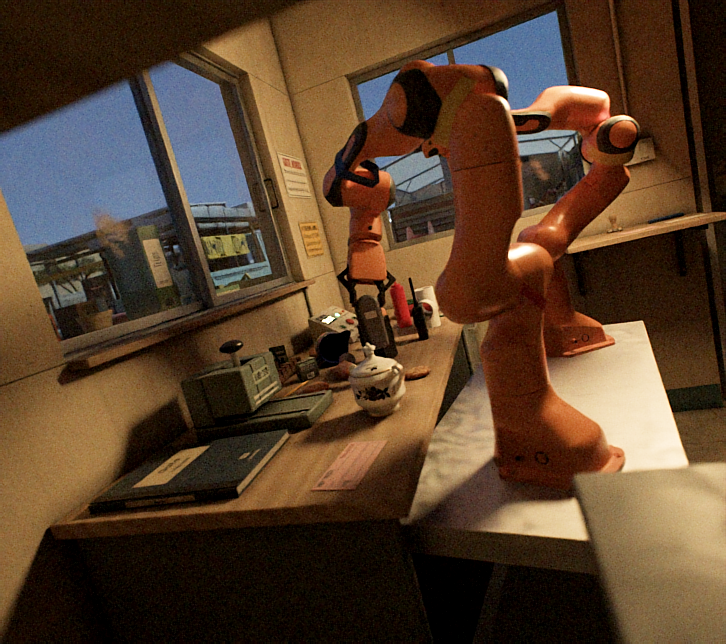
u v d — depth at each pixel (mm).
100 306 15273
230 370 987
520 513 687
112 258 1540
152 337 1048
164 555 771
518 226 2118
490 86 756
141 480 850
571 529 628
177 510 734
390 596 668
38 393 831
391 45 2089
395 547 648
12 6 126
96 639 849
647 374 1058
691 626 199
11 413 783
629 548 248
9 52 145
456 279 704
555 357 1331
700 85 1895
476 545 683
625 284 2053
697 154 1895
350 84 2245
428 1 2011
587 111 1213
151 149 1401
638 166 1940
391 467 697
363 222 1180
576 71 1961
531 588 1033
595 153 1233
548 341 1342
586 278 2090
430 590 1431
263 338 1600
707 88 1891
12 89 166
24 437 795
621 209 1992
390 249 2375
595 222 2030
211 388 994
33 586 767
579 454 715
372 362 909
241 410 986
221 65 1767
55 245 12372
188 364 1216
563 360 1290
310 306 1984
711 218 1635
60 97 180
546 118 1205
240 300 1590
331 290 2299
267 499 695
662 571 229
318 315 1811
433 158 9938
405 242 2346
